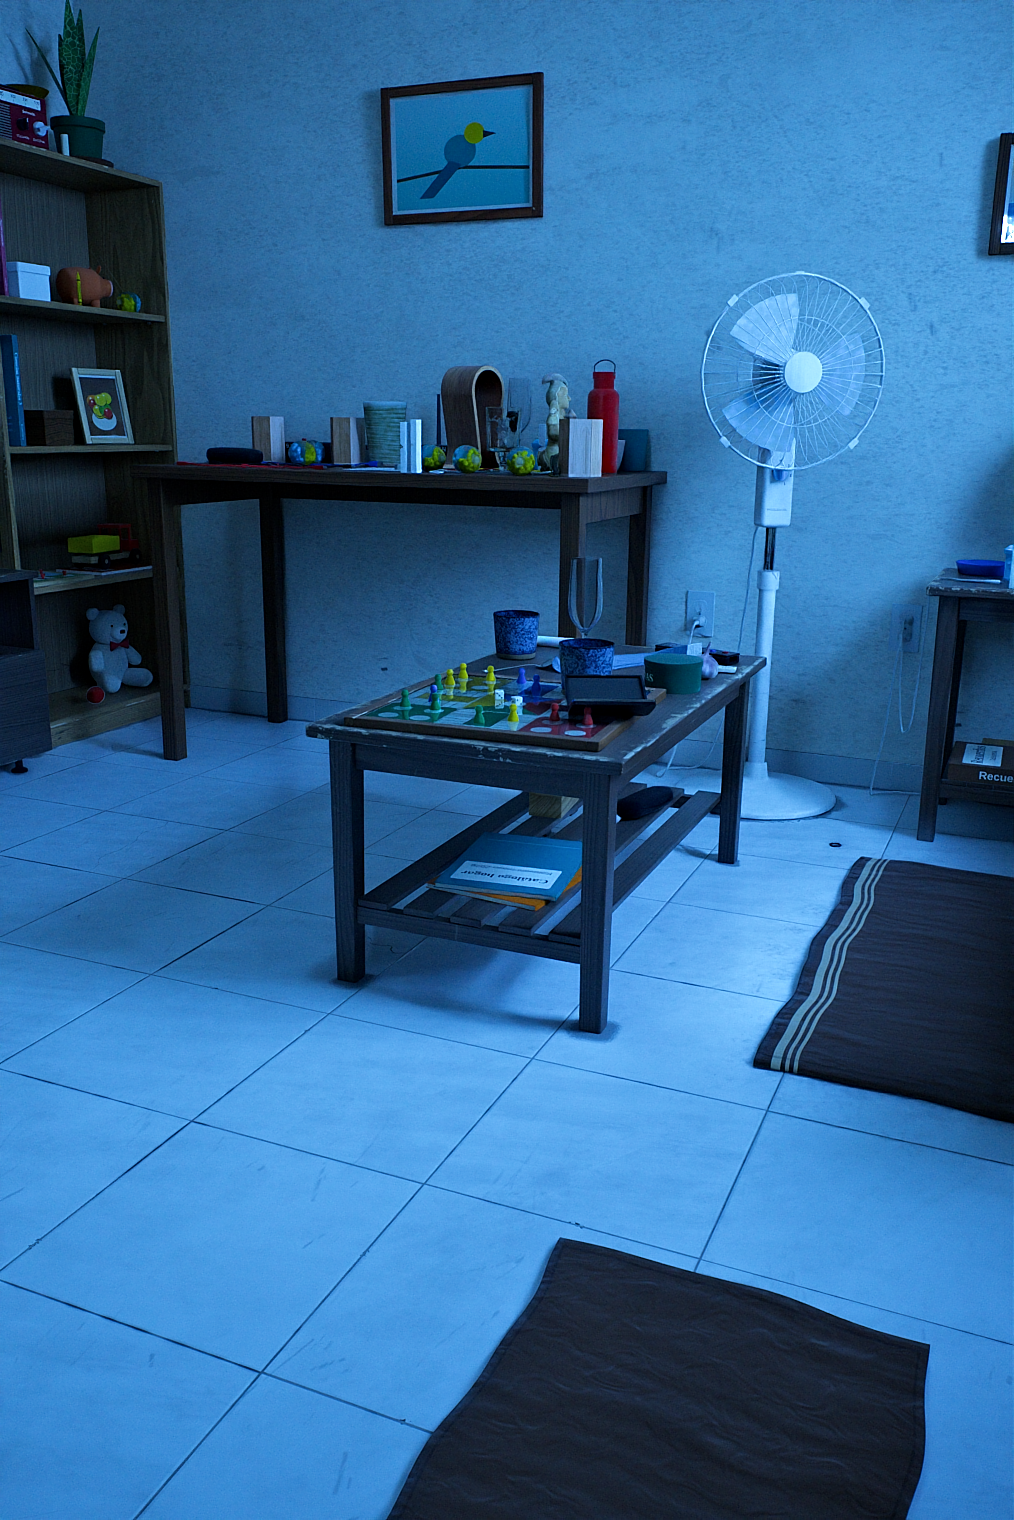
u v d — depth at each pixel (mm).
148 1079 1692
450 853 2172
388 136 3202
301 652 3695
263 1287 1289
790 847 2659
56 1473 1060
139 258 3582
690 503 3134
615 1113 1622
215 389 3606
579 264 3108
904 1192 1463
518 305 3193
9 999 1920
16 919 2227
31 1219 1394
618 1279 1292
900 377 2875
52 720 3370
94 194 3592
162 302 3585
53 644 3693
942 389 2846
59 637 3712
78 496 3719
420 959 2081
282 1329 1230
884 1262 1340
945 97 2712
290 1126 1583
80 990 1953
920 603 2971
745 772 2993
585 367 3161
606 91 2988
